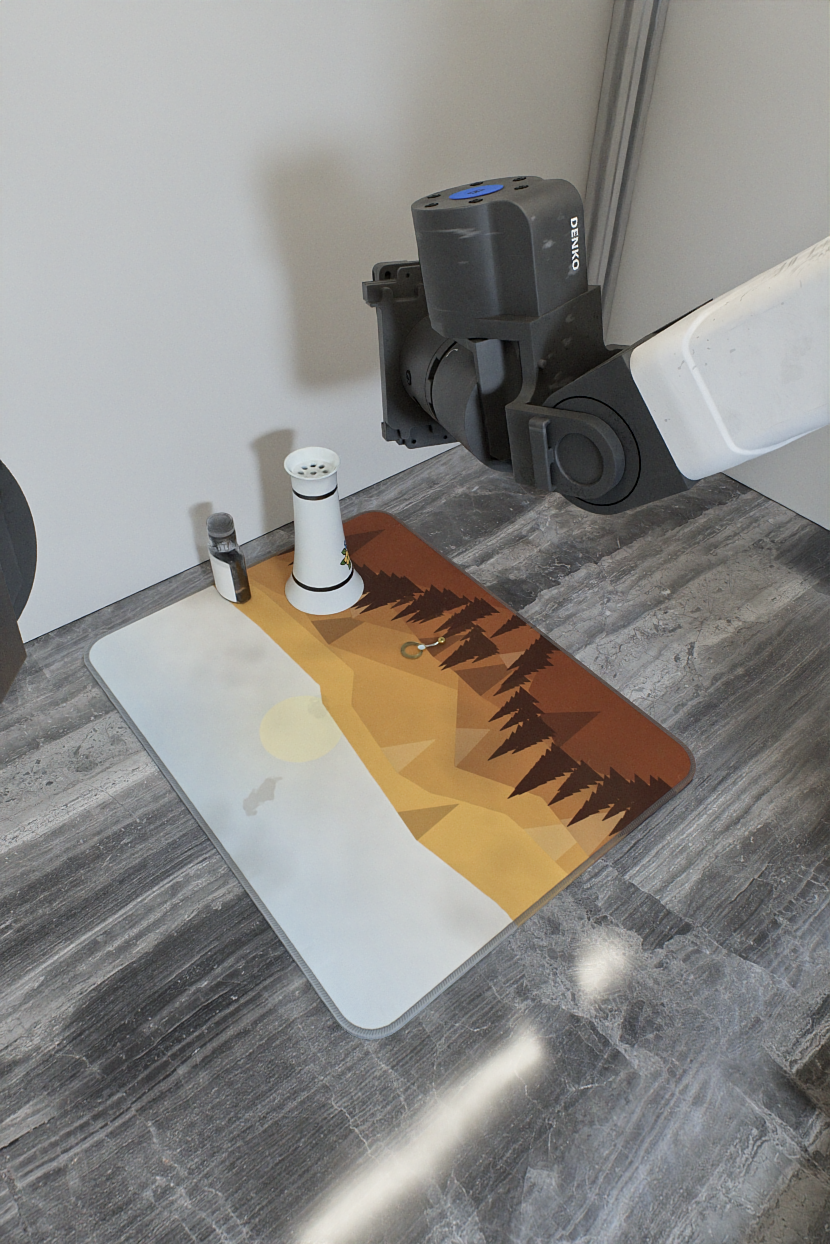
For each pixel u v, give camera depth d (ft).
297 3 1.665
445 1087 1.389
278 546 2.359
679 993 1.499
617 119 2.275
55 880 1.640
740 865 1.676
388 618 2.142
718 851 1.697
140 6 1.503
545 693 1.970
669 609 2.193
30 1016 1.464
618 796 1.771
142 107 1.590
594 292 1.209
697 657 2.073
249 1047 1.429
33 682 1.995
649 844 1.706
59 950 1.544
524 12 2.001
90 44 1.486
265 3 1.629
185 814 1.744
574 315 1.192
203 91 1.642
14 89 1.452
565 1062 1.417
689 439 1.019
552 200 1.108
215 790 1.772
